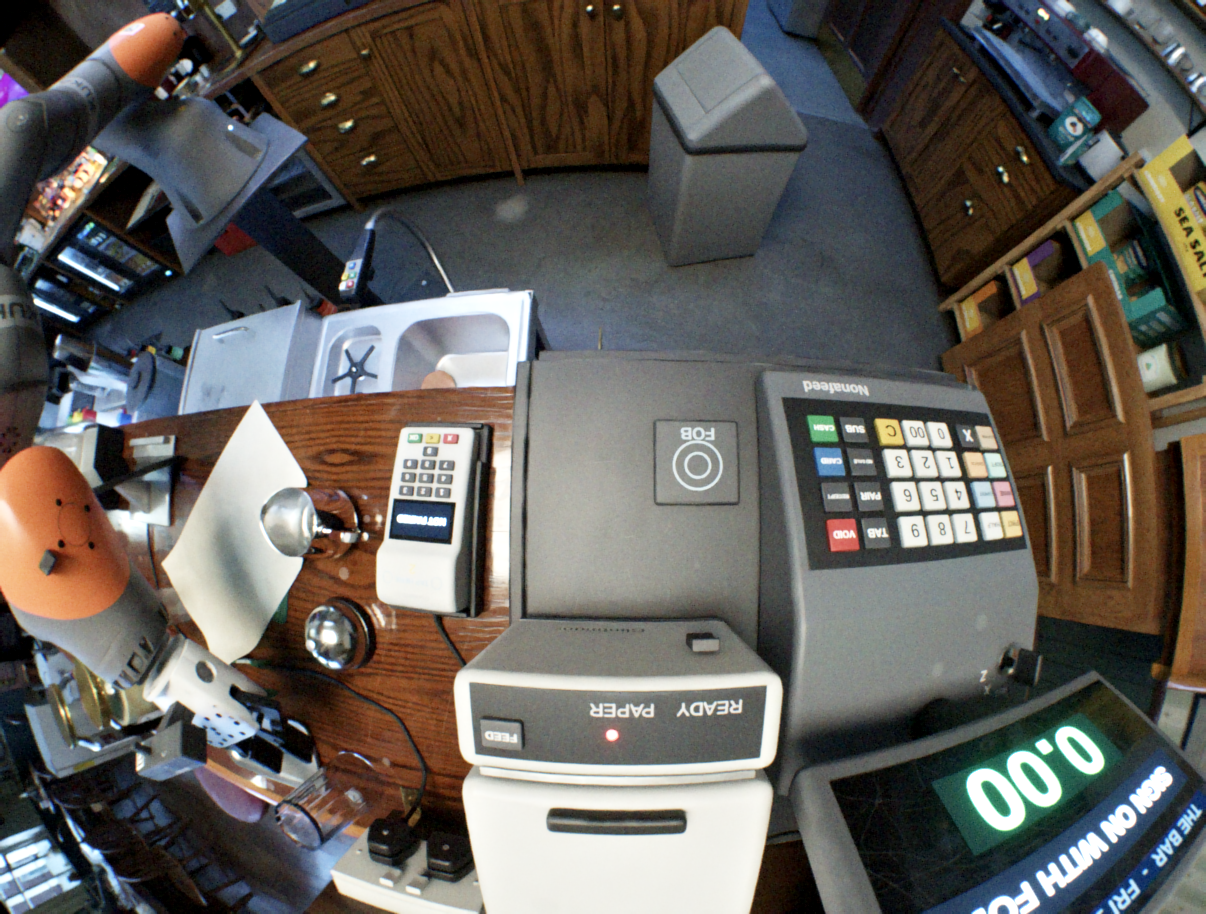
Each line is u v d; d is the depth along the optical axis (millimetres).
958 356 1290
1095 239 621
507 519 407
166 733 159
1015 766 116
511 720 156
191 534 405
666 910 140
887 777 138
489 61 923
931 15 793
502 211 1575
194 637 389
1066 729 121
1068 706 136
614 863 145
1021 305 1032
